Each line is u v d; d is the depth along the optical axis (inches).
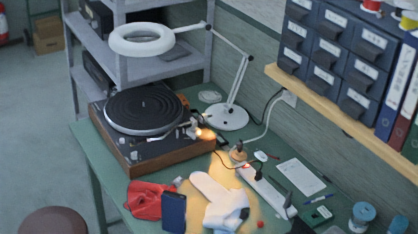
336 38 37.82
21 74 133.00
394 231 41.84
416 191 44.32
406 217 46.42
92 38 80.72
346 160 53.52
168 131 55.44
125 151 54.75
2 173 93.87
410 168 33.08
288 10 40.88
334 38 36.74
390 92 33.92
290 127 62.01
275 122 64.86
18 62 139.80
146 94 64.44
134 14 80.02
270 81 63.16
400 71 32.42
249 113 69.03
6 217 82.74
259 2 60.05
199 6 74.45
